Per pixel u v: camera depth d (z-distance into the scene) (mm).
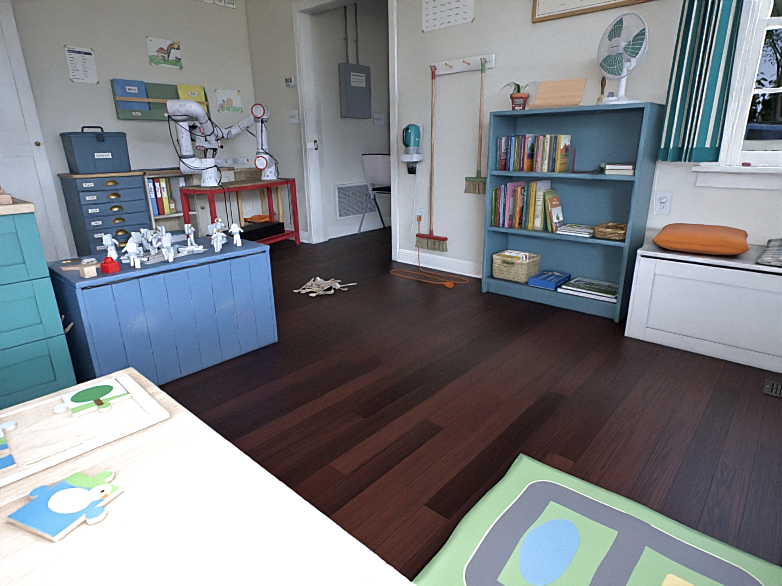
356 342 2314
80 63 3566
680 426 1602
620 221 2645
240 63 4515
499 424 1628
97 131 3737
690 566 1069
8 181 3310
